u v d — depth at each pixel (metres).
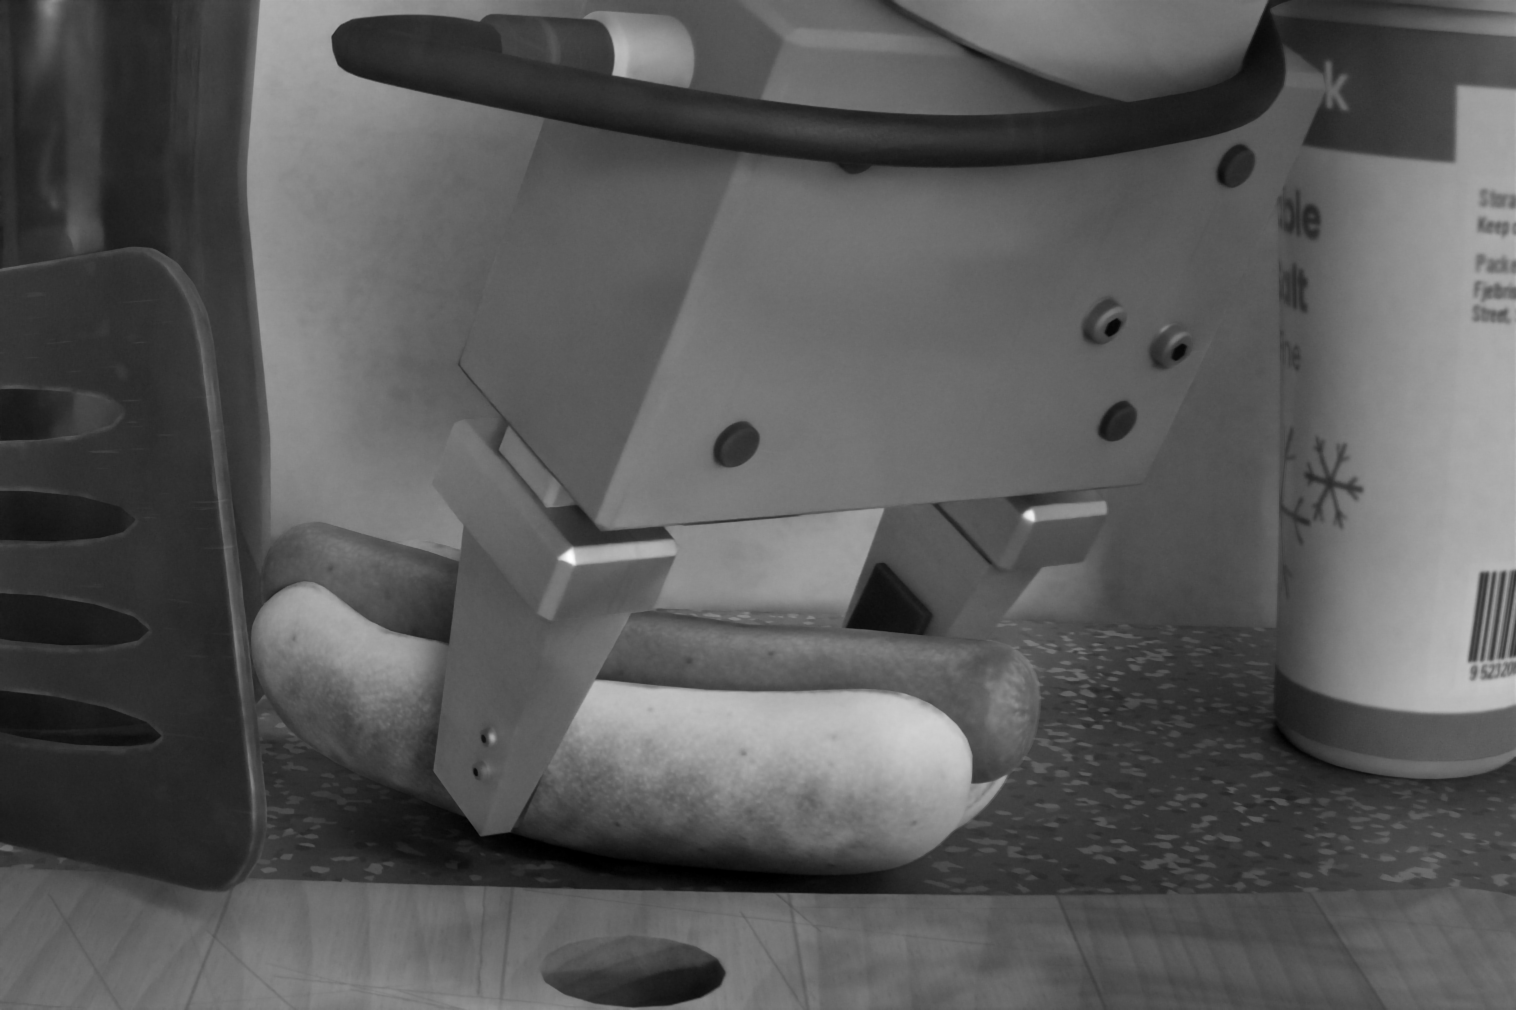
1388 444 0.389
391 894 0.326
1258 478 0.519
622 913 0.317
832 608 0.547
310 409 0.567
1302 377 0.405
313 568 0.415
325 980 0.299
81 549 0.323
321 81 0.552
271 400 0.568
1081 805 0.399
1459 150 0.372
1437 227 0.376
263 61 0.554
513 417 0.335
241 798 0.304
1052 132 0.280
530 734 0.355
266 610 0.410
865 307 0.316
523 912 0.318
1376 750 0.401
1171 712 0.445
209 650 0.305
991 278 0.323
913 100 0.297
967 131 0.277
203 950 0.309
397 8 0.545
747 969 0.298
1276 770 0.410
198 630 0.306
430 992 0.295
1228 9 0.292
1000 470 0.348
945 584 0.382
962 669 0.352
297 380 0.566
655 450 0.315
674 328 0.305
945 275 0.319
